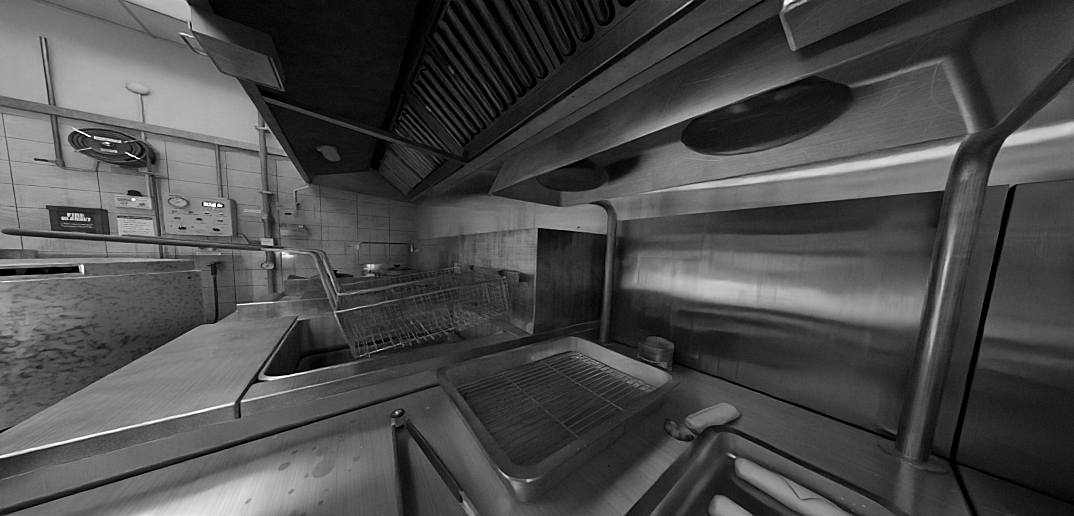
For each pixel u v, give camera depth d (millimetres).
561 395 396
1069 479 260
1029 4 117
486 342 523
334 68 1075
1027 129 327
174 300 1526
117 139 1777
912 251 329
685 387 465
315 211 2570
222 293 2249
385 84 1265
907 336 333
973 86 172
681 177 333
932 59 180
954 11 97
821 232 391
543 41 788
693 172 320
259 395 320
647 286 620
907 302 333
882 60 184
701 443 288
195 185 2099
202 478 261
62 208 1706
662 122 187
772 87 138
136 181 1929
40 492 234
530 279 580
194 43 1948
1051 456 266
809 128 194
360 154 2188
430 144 1696
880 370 351
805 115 176
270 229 2333
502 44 873
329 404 362
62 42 1704
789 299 421
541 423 354
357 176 2716
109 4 1644
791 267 418
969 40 161
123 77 1853
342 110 1419
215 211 2098
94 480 251
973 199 274
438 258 2042
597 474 278
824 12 110
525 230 592
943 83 181
